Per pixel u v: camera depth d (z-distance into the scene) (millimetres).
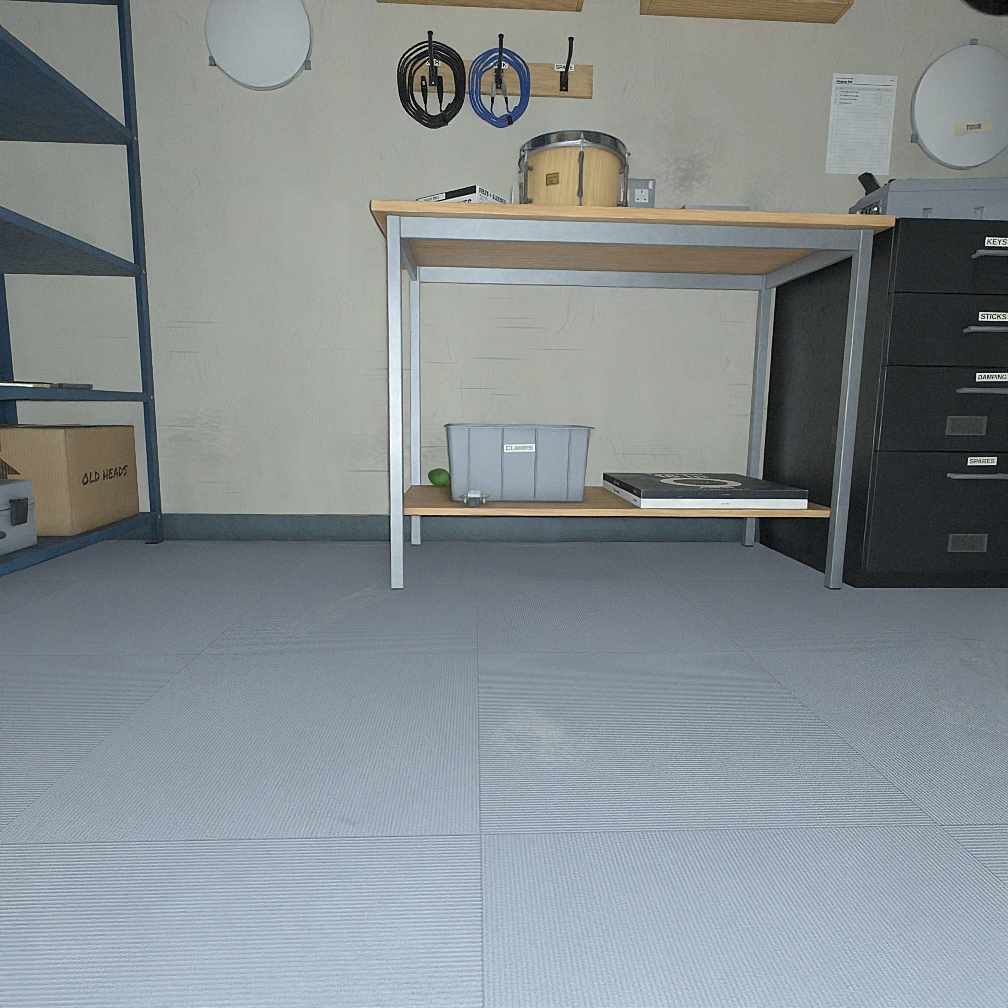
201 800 715
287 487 2091
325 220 1981
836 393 1709
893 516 1559
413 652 1157
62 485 1632
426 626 1297
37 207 1935
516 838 659
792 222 1449
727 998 482
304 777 762
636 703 967
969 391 1480
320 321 2023
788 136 2014
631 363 2090
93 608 1381
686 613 1404
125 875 599
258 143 1940
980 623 1364
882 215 1457
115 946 521
